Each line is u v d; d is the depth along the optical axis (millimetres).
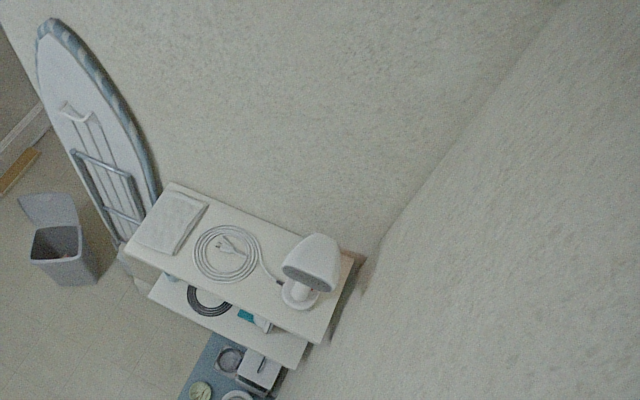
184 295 1384
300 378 1268
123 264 2359
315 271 757
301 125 748
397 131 661
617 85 250
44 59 883
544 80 375
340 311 1055
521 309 241
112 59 838
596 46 303
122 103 951
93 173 1265
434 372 320
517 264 270
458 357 292
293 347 1306
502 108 465
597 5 335
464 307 321
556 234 241
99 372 2258
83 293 2460
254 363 1944
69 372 2258
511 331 241
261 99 740
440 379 304
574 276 208
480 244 347
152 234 1055
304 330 960
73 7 767
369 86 617
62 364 2277
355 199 850
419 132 644
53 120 1097
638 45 247
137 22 725
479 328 281
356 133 704
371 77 603
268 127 792
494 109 496
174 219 1074
